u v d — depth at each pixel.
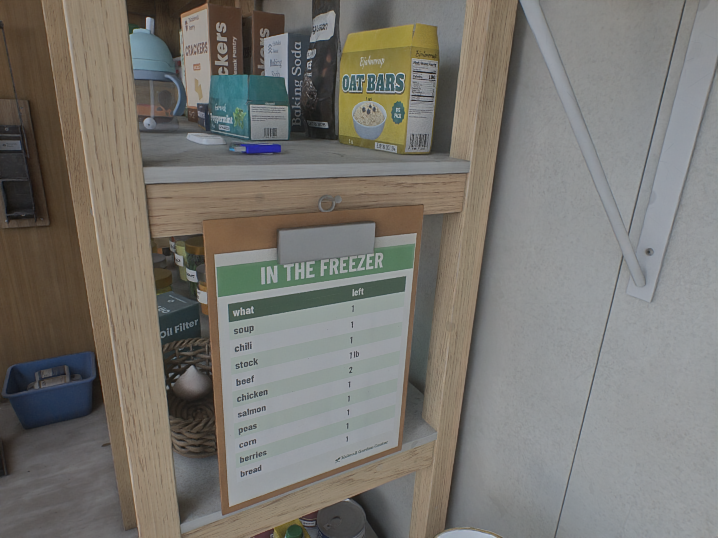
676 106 0.390
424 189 0.508
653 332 0.433
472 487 0.691
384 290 0.505
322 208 0.455
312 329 0.475
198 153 0.466
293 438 0.507
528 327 0.561
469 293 0.587
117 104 0.343
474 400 0.663
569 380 0.520
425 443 0.638
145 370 0.415
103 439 1.952
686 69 0.380
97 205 0.357
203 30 0.842
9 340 2.093
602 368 0.483
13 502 1.636
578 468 0.524
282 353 0.467
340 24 0.856
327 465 0.545
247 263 0.419
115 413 1.410
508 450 0.616
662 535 0.449
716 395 0.394
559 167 0.497
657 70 0.402
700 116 0.375
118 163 0.355
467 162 0.522
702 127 0.378
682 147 0.389
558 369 0.531
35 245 2.029
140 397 0.421
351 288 0.483
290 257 0.431
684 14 0.379
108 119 0.344
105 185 0.356
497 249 0.589
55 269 2.095
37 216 1.984
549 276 0.526
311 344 0.481
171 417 0.538
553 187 0.507
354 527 0.813
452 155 0.547
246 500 0.503
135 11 1.877
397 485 0.886
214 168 0.392
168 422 0.442
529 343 0.563
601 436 0.494
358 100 0.604
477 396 0.656
